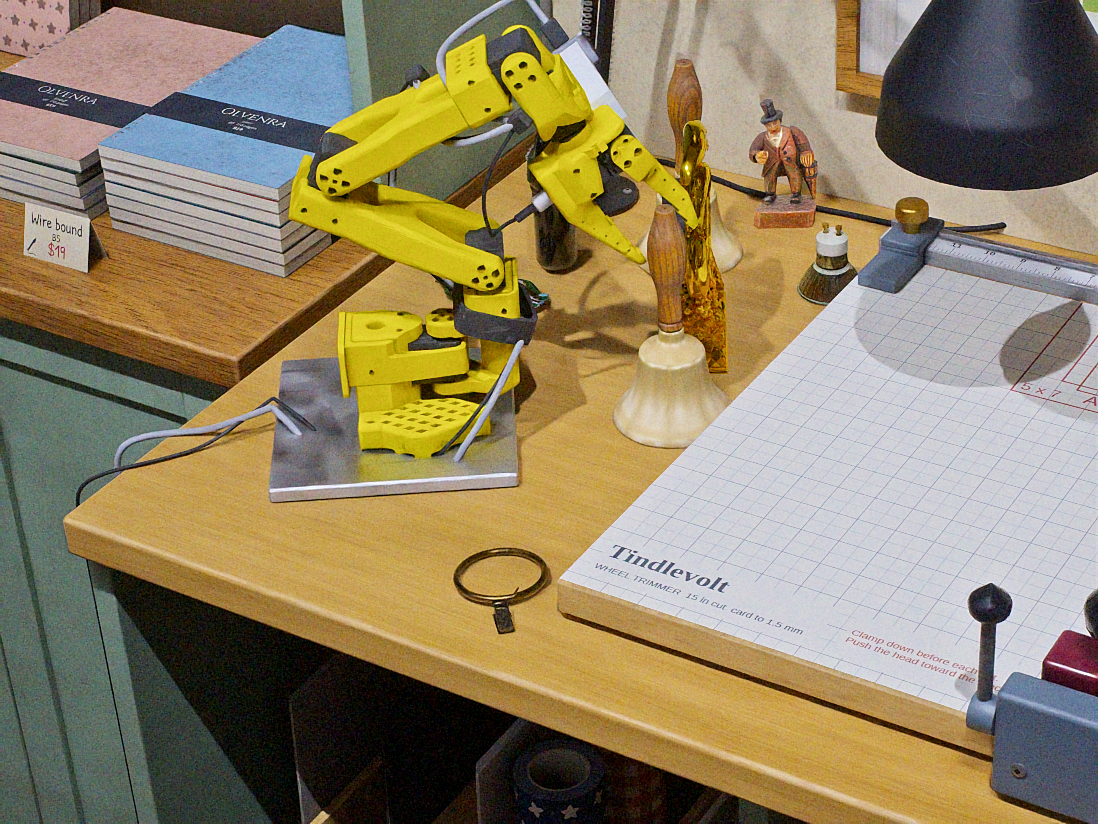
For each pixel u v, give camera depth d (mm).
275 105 1886
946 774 1303
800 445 1527
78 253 1833
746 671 1371
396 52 1791
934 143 1344
